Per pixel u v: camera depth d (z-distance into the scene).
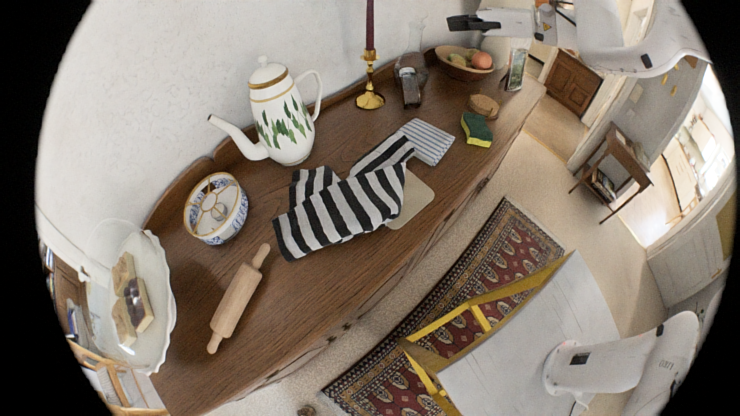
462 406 0.227
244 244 0.360
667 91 0.455
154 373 0.150
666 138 0.636
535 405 0.203
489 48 0.759
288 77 0.332
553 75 2.312
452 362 0.284
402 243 0.381
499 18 0.244
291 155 0.418
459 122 0.574
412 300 1.095
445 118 0.580
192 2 0.168
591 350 0.180
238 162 0.470
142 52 0.148
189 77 0.271
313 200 0.392
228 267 0.331
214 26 0.243
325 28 0.433
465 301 0.981
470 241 1.293
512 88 0.718
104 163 0.168
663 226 1.326
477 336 0.969
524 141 1.860
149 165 0.285
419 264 1.209
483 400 0.230
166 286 0.206
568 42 0.204
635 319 0.800
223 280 0.316
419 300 1.095
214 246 0.350
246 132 0.443
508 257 1.226
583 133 2.127
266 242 0.367
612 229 1.335
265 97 0.315
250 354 0.251
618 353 0.117
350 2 0.417
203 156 0.405
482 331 0.983
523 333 0.294
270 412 0.653
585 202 1.494
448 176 0.466
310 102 0.568
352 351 0.929
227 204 0.397
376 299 0.793
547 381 0.223
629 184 1.163
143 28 0.117
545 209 1.439
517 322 0.307
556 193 1.531
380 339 0.973
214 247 0.349
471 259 1.222
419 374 0.764
